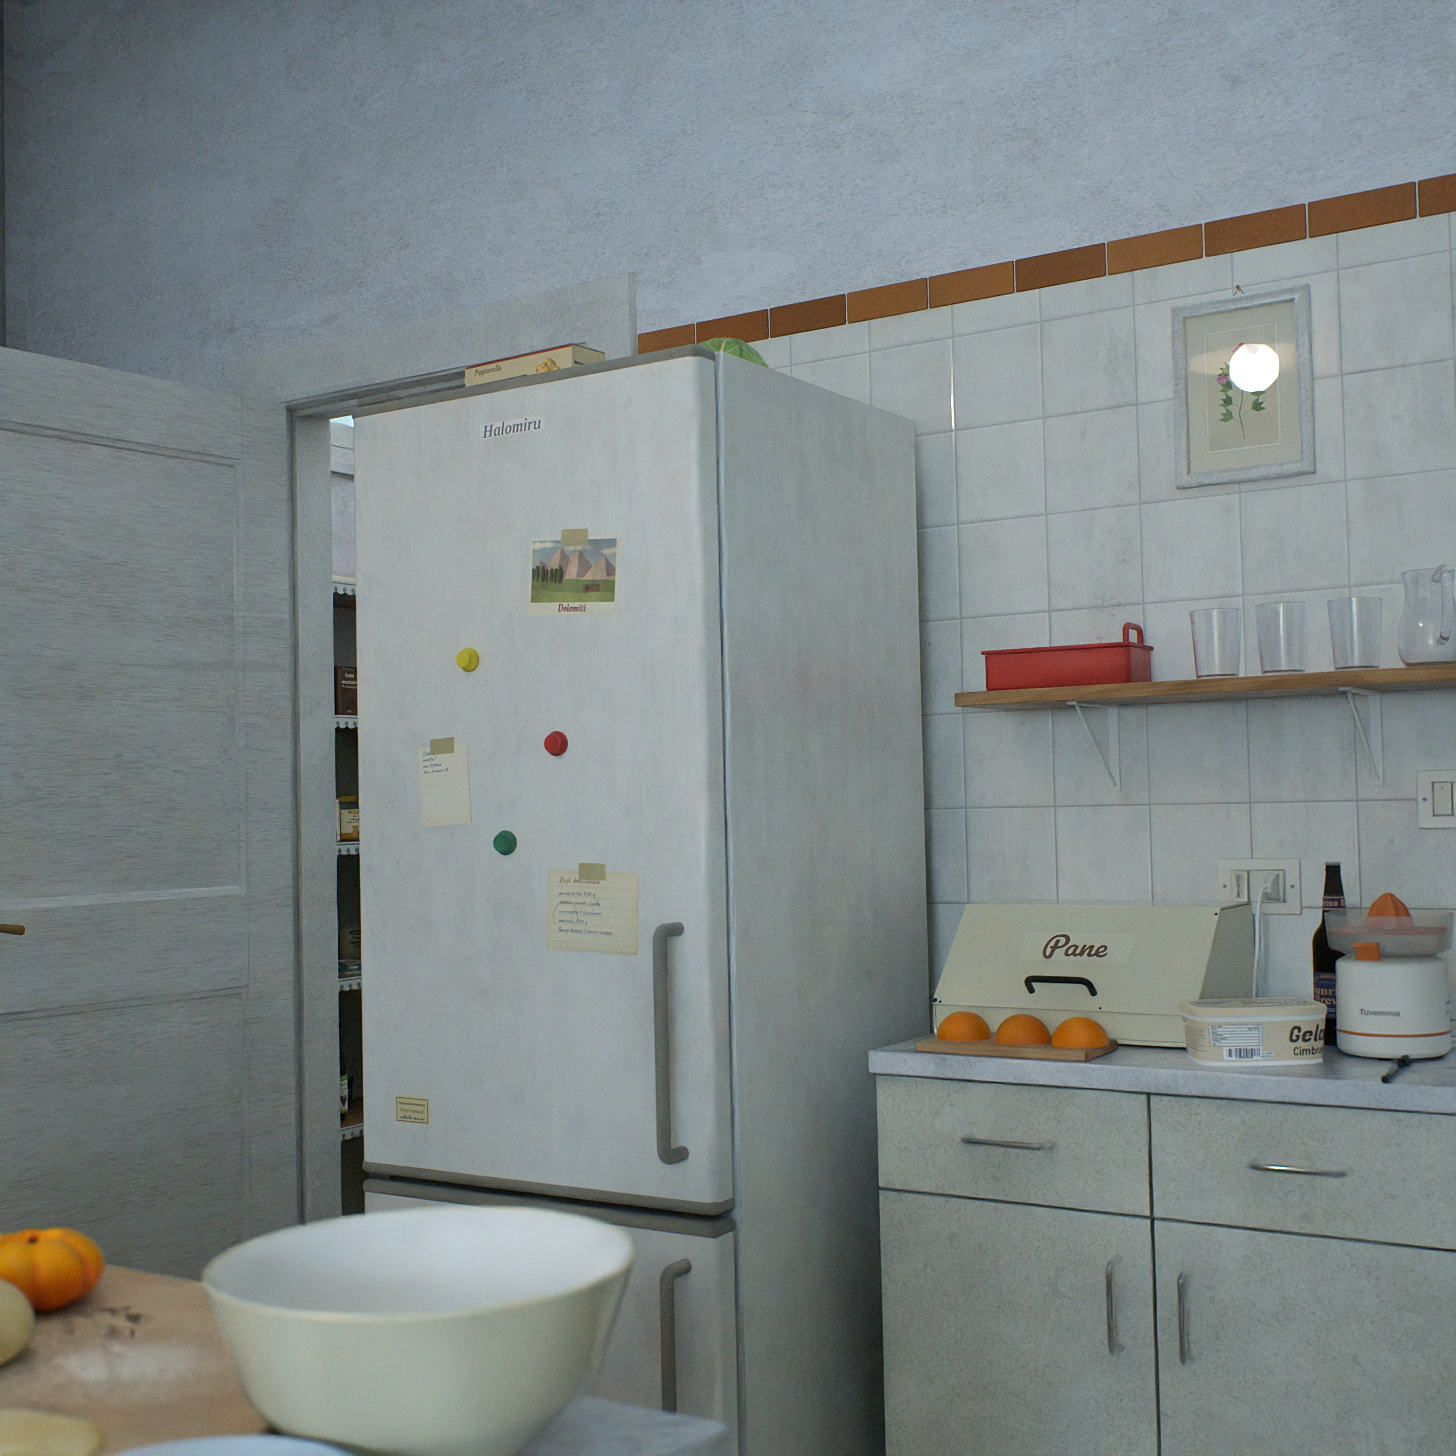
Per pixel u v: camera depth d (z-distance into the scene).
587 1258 1.114
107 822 3.273
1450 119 2.449
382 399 2.553
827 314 2.969
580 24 3.267
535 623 2.384
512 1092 2.389
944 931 2.836
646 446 2.291
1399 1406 2.039
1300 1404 2.099
